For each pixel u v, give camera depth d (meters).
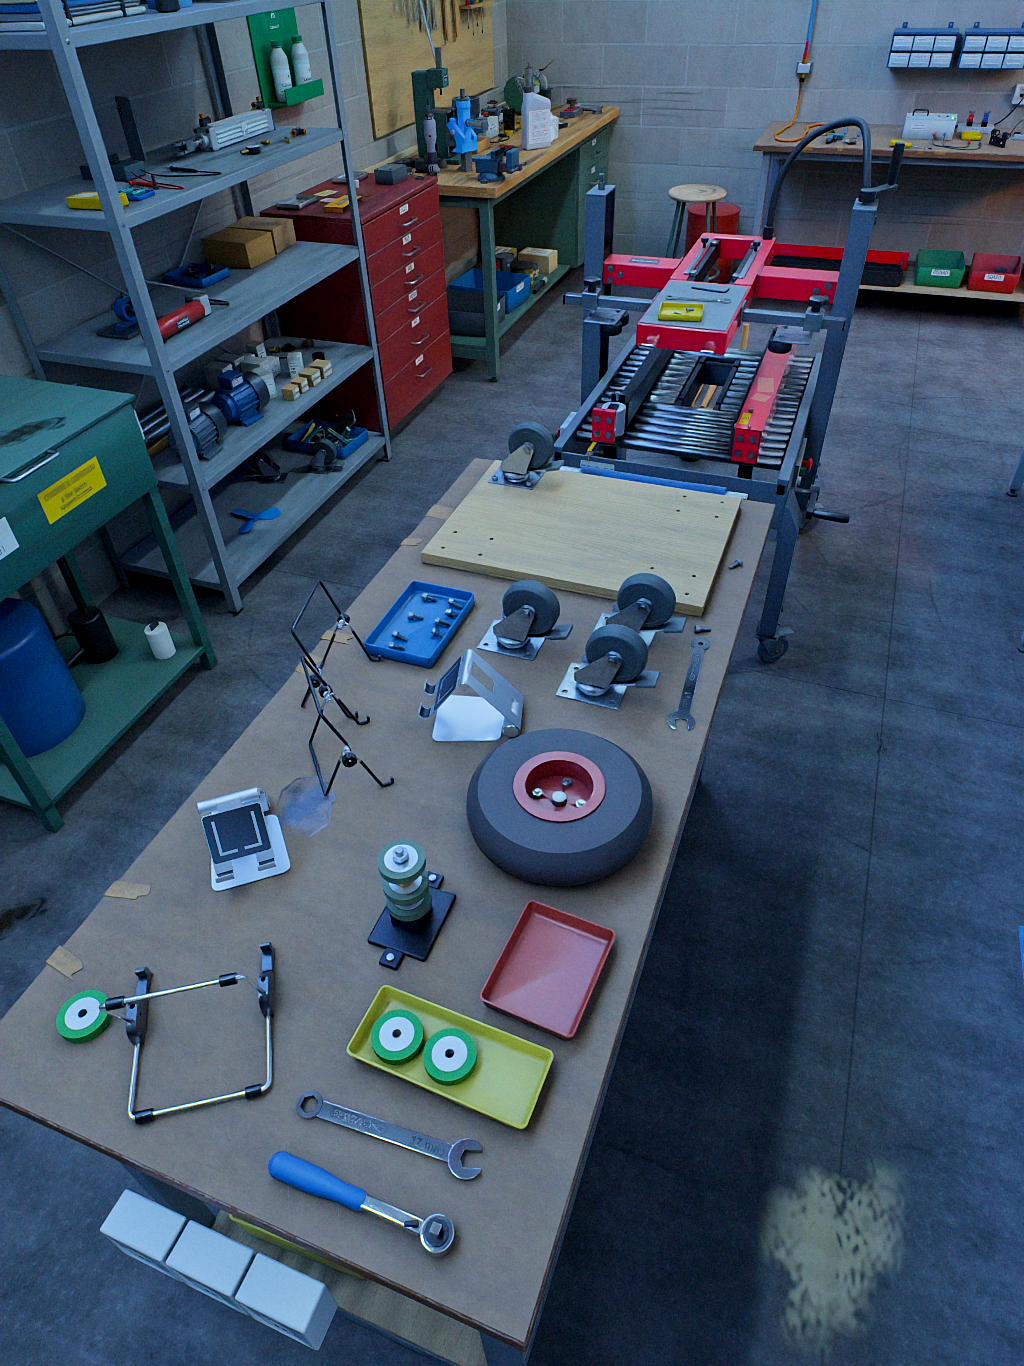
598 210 2.457
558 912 1.096
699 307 2.231
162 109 2.889
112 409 2.171
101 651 2.676
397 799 1.269
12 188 2.456
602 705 1.398
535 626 1.473
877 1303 1.495
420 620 1.581
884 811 2.289
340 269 3.446
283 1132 0.928
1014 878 2.122
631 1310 1.499
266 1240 1.419
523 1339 0.787
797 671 2.710
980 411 3.998
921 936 2.013
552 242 5.190
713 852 2.209
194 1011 1.034
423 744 1.351
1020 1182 1.626
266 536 3.180
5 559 1.982
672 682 1.437
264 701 2.691
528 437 1.828
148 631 2.649
